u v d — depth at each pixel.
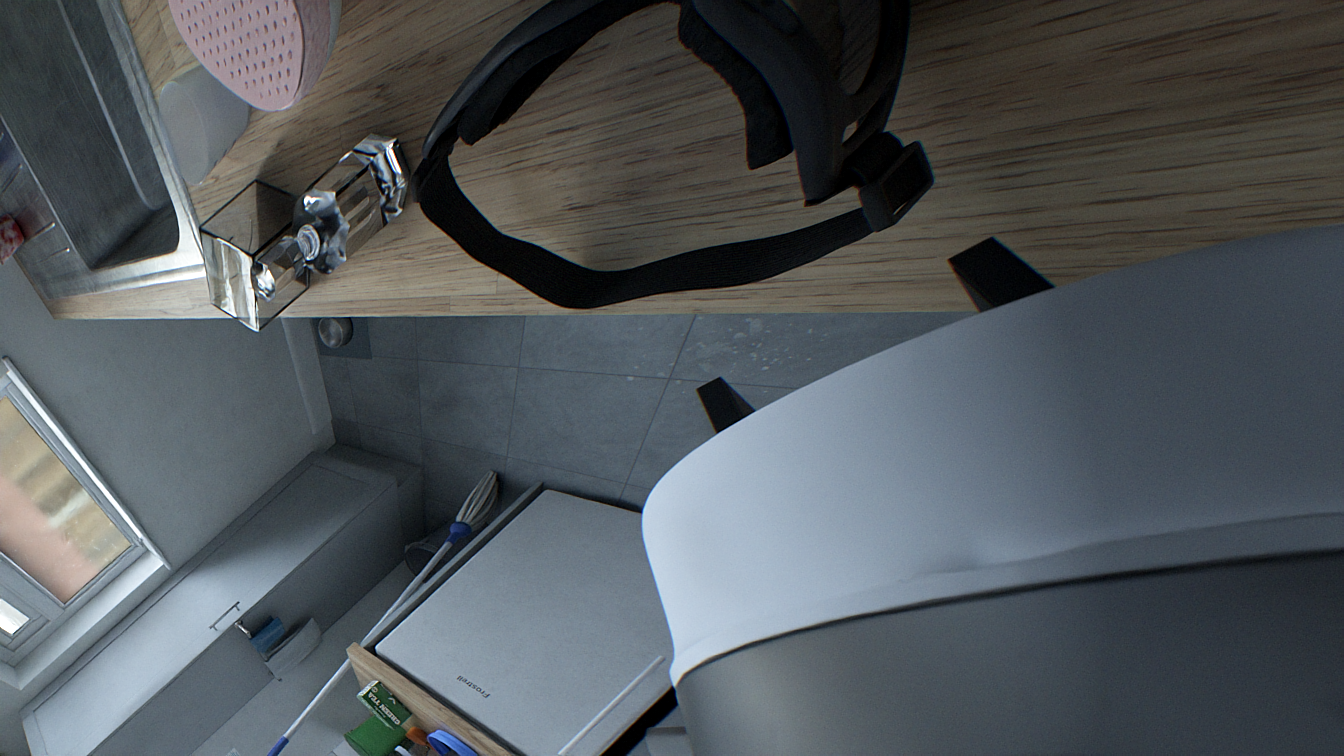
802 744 0.059
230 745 1.993
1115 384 0.053
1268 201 0.130
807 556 0.070
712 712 0.073
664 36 0.188
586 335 1.027
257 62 0.236
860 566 0.064
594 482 1.264
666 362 0.948
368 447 1.971
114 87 0.675
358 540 1.831
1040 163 0.149
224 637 1.710
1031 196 0.154
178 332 1.480
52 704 1.932
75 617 2.073
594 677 1.018
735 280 0.197
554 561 1.213
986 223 0.163
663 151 0.209
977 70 0.147
